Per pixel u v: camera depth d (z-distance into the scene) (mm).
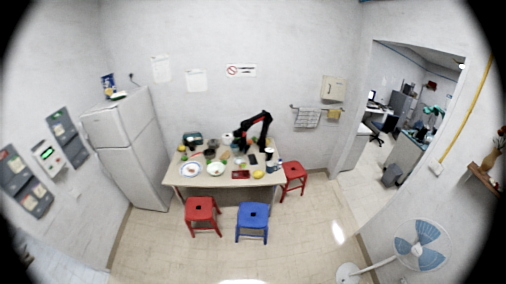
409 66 2622
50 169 456
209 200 1397
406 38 588
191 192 1963
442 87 2077
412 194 688
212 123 1682
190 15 1003
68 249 453
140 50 1111
